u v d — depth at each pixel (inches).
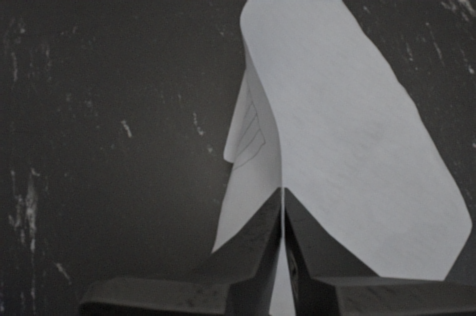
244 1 10.29
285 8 8.03
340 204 7.36
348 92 8.00
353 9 9.68
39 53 10.82
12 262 8.33
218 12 10.26
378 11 9.56
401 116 7.52
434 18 9.25
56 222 8.56
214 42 9.85
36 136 9.61
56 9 11.52
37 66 10.61
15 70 10.74
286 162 7.89
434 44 8.94
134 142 9.05
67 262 8.14
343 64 8.17
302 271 3.15
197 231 8.02
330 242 3.25
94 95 9.79
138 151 8.94
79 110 9.69
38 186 9.01
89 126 9.44
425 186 6.92
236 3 10.30
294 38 8.18
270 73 7.94
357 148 7.63
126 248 8.09
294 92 8.19
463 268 6.88
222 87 9.28
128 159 8.90
